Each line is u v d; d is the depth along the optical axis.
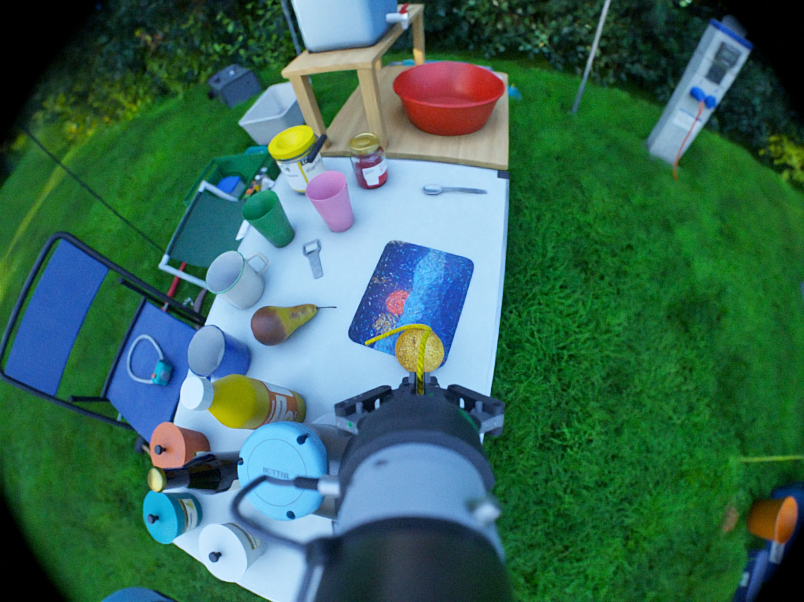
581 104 1.542
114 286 1.303
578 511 0.779
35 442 0.934
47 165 3.313
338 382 0.443
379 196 0.573
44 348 0.395
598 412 0.893
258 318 0.417
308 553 0.068
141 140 2.096
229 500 0.382
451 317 0.465
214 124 1.859
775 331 0.872
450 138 0.660
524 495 0.826
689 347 0.891
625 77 1.536
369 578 0.053
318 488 0.125
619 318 0.965
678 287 0.986
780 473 0.630
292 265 0.529
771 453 0.672
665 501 0.698
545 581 0.667
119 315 1.159
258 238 0.564
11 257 1.947
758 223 1.082
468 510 0.080
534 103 1.516
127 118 2.563
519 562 0.734
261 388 0.318
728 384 0.834
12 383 0.311
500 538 0.782
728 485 0.675
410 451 0.109
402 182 0.584
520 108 1.530
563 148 1.333
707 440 0.755
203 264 0.806
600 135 1.384
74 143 3.104
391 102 0.750
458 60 1.803
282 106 1.722
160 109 2.303
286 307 0.455
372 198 0.573
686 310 0.974
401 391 0.217
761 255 1.015
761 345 0.857
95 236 1.562
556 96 1.560
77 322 0.473
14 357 0.320
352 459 0.118
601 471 0.803
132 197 1.607
